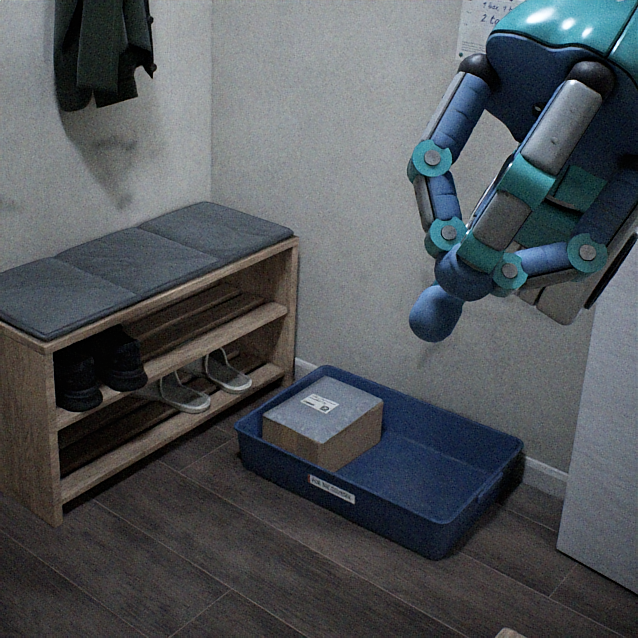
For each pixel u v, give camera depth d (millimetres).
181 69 2454
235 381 2469
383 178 2273
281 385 2591
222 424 2417
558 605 1870
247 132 2514
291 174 2454
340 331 2488
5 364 1993
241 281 2585
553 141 325
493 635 1795
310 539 2028
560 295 609
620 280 1758
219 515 2093
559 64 342
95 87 2063
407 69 2153
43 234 2250
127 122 2360
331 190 2384
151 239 2338
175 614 1823
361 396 2300
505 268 347
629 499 1853
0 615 1810
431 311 368
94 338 2138
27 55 2090
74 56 2102
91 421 2315
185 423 2317
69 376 2008
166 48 2396
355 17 2205
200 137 2572
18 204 2174
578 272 349
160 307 2490
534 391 2160
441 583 1917
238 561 1961
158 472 2228
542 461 2195
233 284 2608
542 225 566
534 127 331
